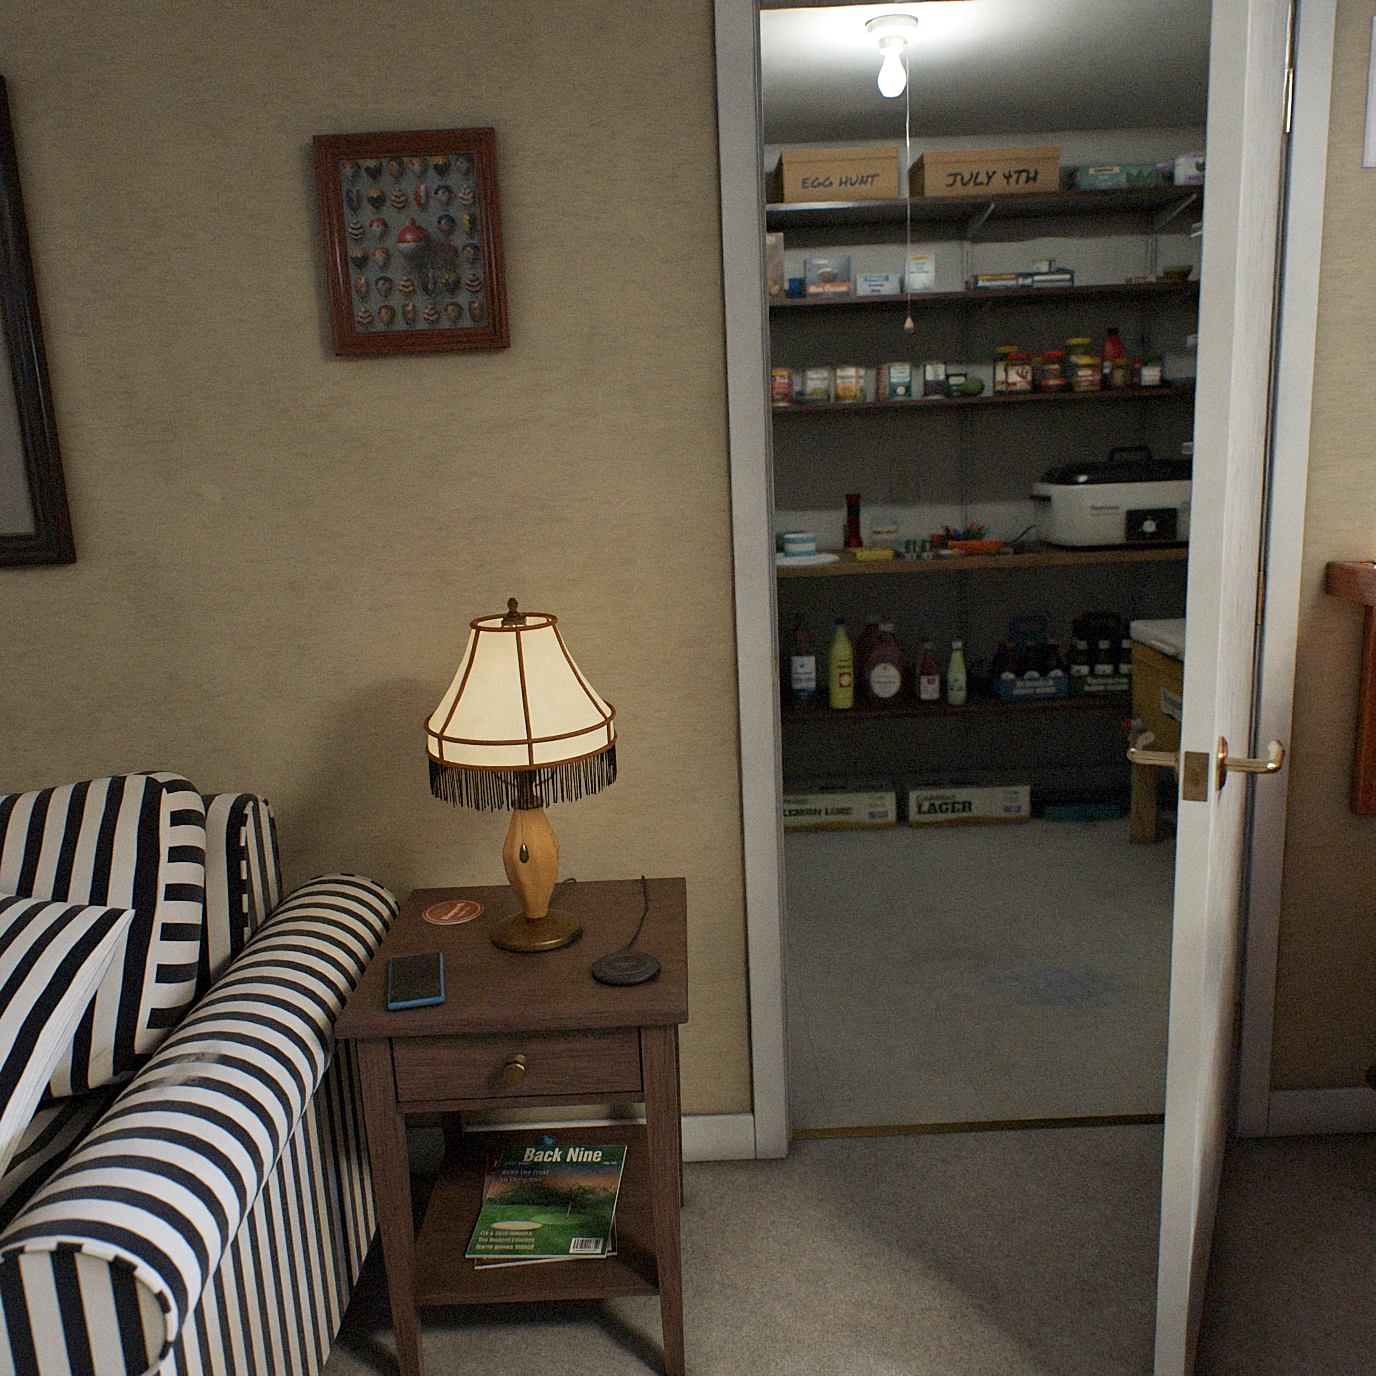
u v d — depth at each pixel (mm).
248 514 1965
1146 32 2866
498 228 1845
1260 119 1388
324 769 2056
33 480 1928
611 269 1890
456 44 1821
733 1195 2101
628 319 1906
